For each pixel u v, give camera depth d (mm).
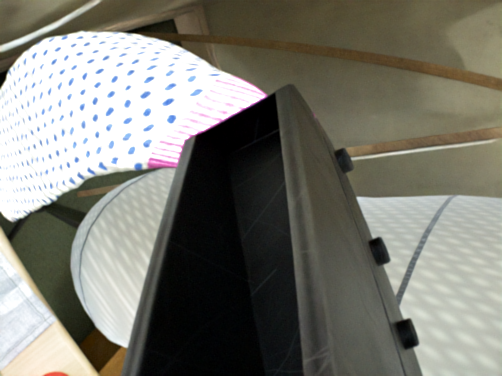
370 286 55
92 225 434
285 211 72
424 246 265
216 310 56
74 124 133
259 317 65
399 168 1250
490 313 196
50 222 1198
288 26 1235
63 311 1248
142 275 380
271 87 1413
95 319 439
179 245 55
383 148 705
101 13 798
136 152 113
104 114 123
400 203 360
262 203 76
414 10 958
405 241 279
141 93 116
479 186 1092
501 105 933
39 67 148
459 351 193
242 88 100
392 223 313
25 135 163
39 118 150
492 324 191
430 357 201
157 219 413
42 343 352
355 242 59
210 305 55
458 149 1083
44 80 146
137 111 114
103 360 1199
